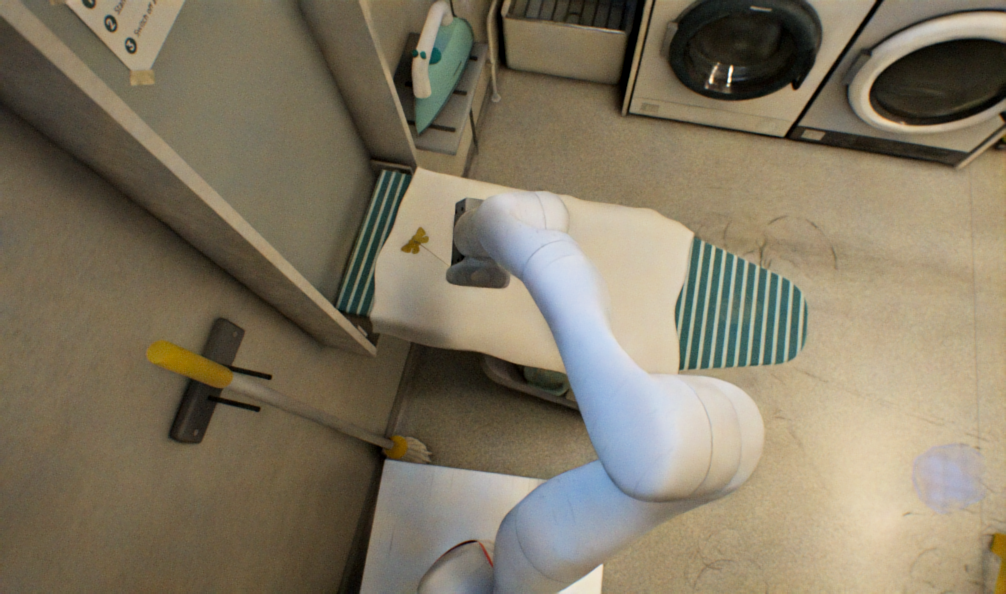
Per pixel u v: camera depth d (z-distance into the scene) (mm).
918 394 1889
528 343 1095
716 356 1074
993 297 1987
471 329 1109
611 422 417
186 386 817
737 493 1813
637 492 395
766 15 1685
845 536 1758
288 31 872
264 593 1206
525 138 2290
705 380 431
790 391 1911
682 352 1079
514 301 1128
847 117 2040
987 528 1748
